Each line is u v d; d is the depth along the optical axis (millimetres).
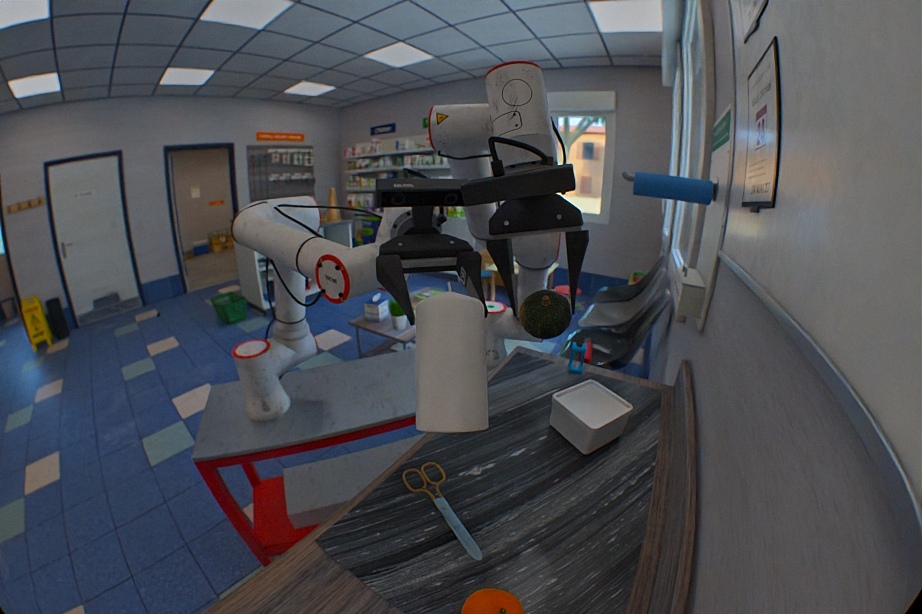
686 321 882
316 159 5276
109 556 660
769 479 189
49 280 2159
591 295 3909
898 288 79
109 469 1077
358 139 5329
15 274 1737
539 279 920
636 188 728
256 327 2929
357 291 492
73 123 2008
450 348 290
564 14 2024
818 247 179
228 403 898
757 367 295
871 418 82
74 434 1188
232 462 719
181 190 5986
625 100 3025
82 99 1992
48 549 487
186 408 1698
